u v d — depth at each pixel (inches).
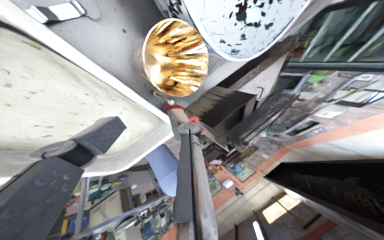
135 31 6.36
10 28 4.04
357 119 65.73
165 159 58.93
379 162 31.41
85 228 75.99
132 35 6.41
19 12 2.67
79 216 32.43
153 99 10.45
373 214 28.75
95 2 4.83
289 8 6.39
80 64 3.91
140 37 6.67
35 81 4.83
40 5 4.30
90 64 4.03
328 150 109.51
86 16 5.07
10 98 4.70
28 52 4.19
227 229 138.79
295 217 86.63
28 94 4.91
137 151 10.97
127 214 40.90
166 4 3.66
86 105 6.54
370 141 73.85
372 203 28.71
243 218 138.81
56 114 5.98
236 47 7.68
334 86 59.12
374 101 53.62
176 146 90.17
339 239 59.53
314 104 74.88
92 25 5.34
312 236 63.77
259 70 16.87
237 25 7.78
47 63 4.59
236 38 7.88
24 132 5.76
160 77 8.38
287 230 85.64
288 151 161.81
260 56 16.93
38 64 4.52
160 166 55.33
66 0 4.52
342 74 52.88
